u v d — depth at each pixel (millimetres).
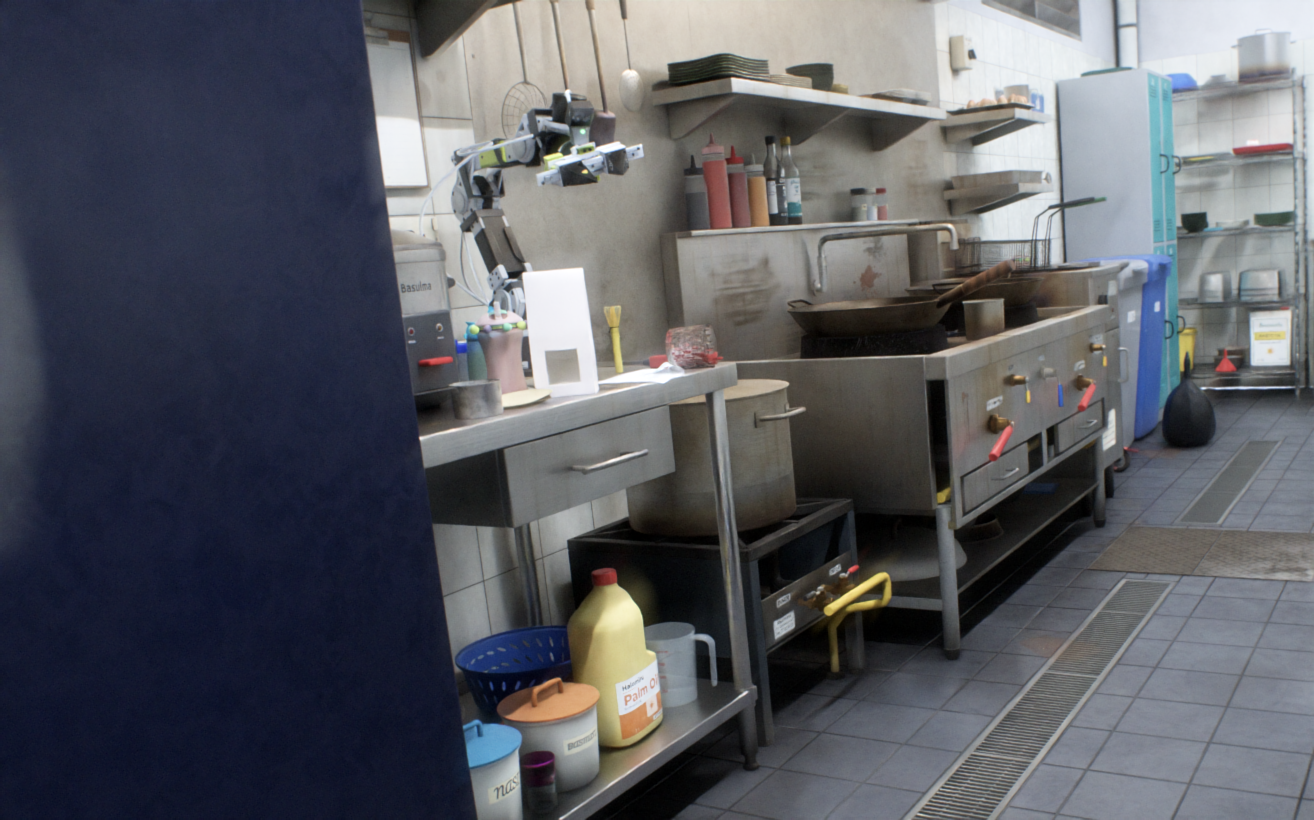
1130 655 2946
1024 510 3831
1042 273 4253
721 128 3415
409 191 2417
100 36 1090
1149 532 4072
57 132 1059
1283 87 6759
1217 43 6885
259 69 1244
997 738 2541
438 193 2486
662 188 3176
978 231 5195
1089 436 3954
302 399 1307
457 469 1853
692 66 3069
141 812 1148
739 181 3351
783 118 3718
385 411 1410
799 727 2690
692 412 2591
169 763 1174
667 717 2337
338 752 1359
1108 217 6101
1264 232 6517
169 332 1165
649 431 2113
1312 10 6596
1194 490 4649
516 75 2678
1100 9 6816
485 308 2617
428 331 1852
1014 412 3292
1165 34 7018
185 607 1188
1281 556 3646
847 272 3998
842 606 2652
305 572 1315
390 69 2344
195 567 1197
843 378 2981
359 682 1384
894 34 4407
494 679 2363
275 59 1260
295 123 1286
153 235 1147
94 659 1105
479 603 2624
